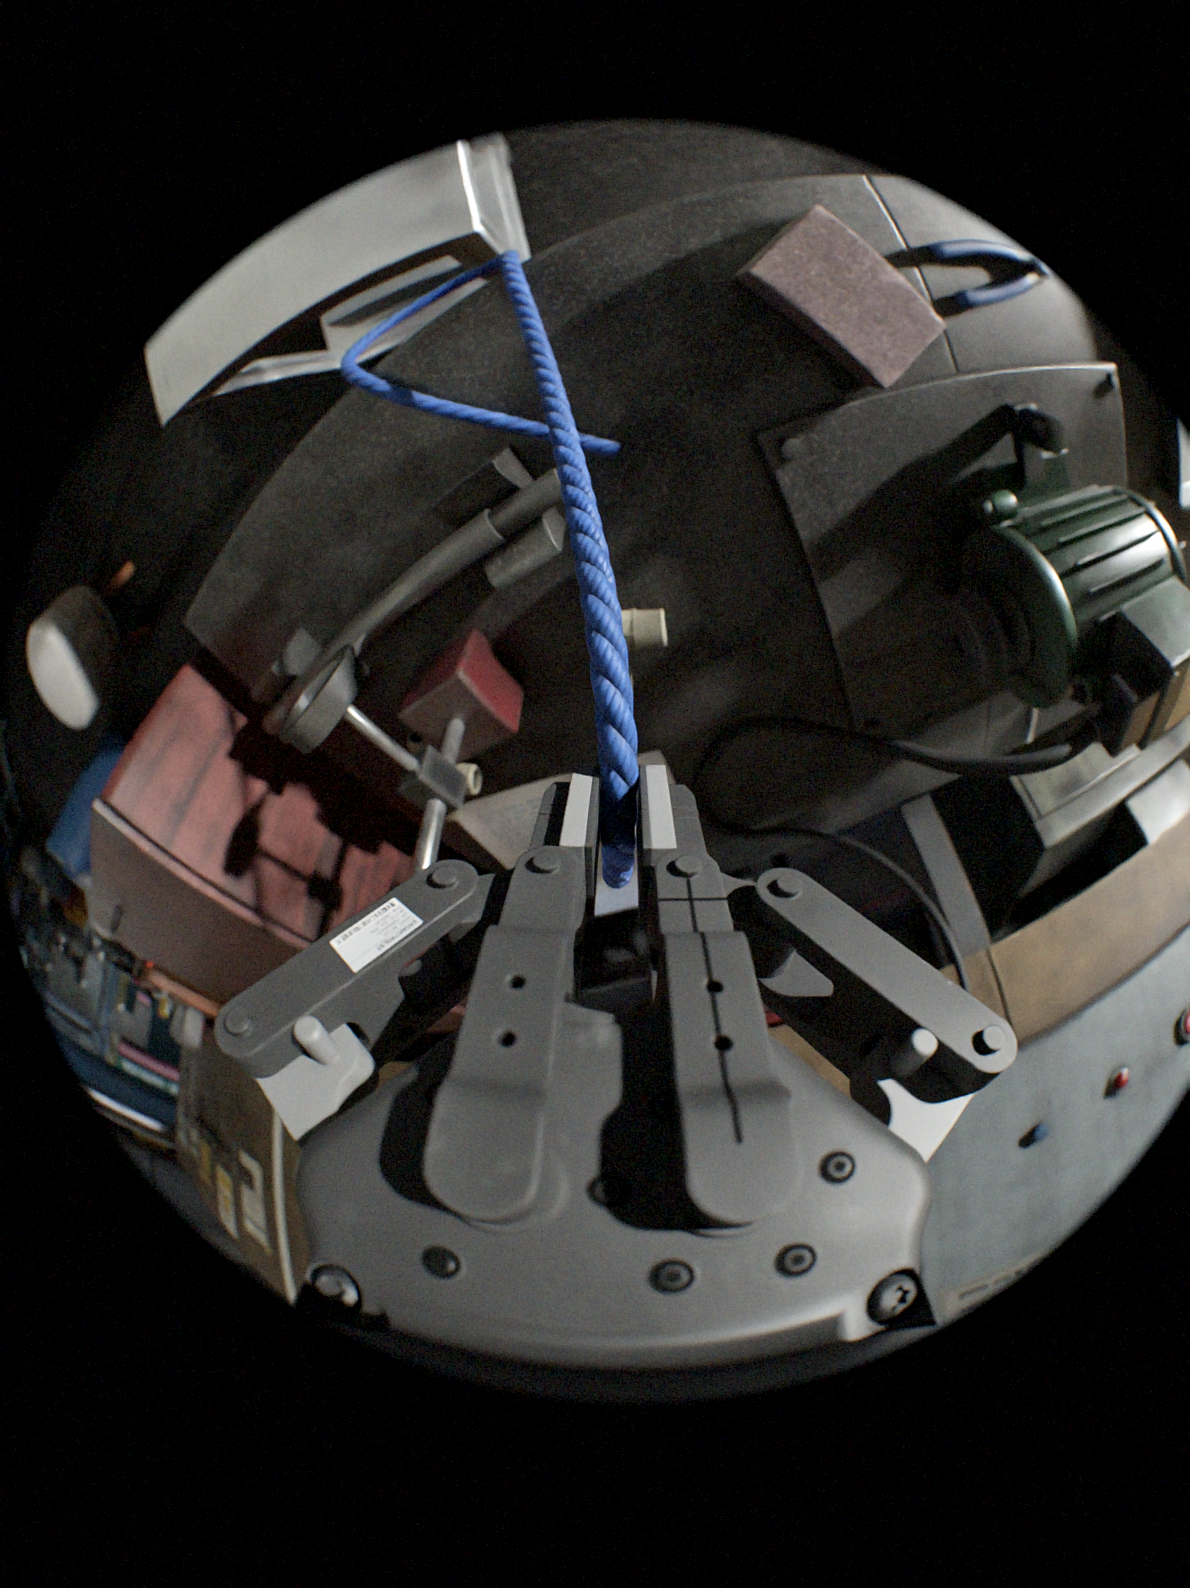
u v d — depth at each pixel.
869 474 0.222
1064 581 0.160
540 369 0.134
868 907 2.652
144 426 0.427
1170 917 0.220
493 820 0.455
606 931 0.794
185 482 0.615
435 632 0.299
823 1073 0.373
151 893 0.250
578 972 0.087
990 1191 0.155
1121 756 0.429
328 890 0.365
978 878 0.814
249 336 0.174
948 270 0.109
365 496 0.220
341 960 0.060
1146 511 0.127
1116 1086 0.135
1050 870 0.519
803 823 0.503
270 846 0.322
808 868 2.162
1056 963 0.298
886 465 0.216
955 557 0.260
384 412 0.184
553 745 0.388
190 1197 1.530
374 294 0.350
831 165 0.240
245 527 0.209
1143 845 0.351
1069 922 0.310
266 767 0.344
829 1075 0.369
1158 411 0.106
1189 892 0.211
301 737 0.176
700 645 0.327
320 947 0.062
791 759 0.423
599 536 0.118
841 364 0.179
